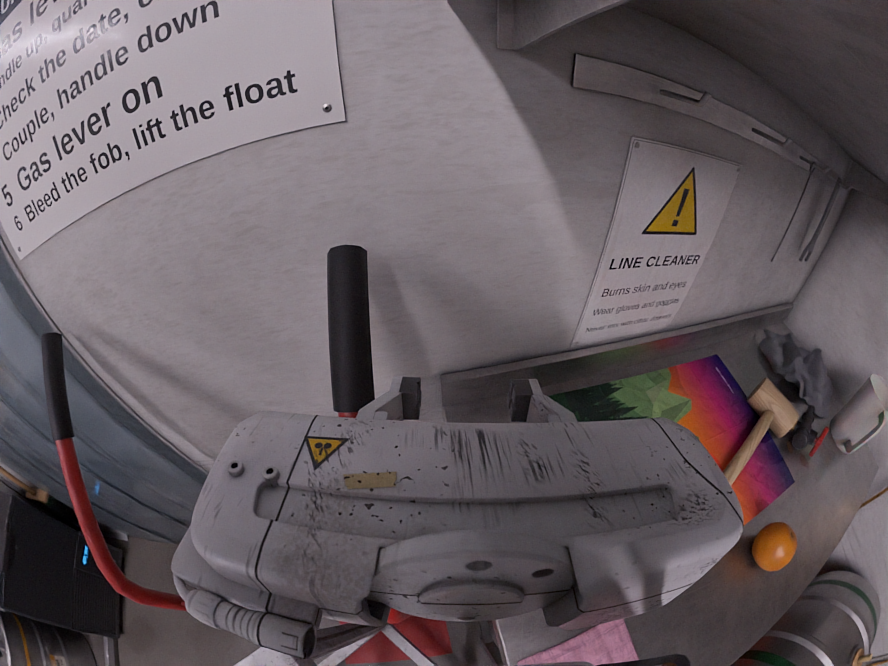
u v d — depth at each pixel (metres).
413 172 0.239
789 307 0.527
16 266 0.146
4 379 0.300
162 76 0.123
